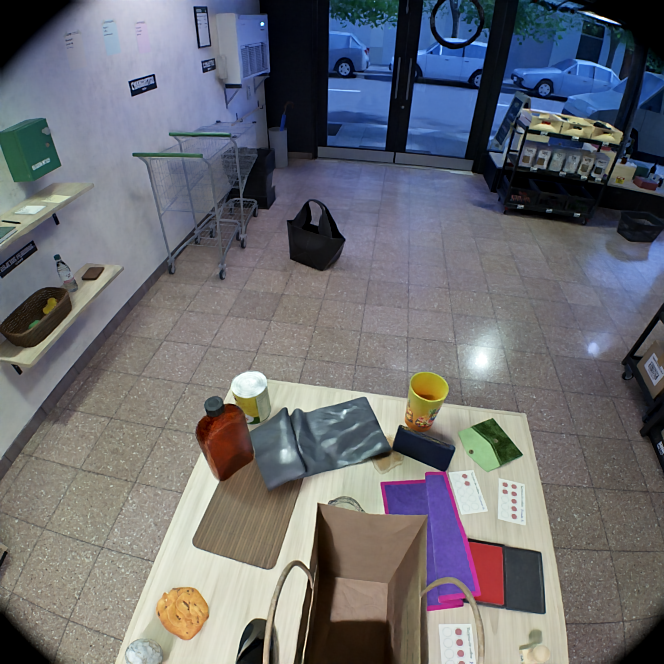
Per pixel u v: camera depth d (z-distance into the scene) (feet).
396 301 9.051
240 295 9.067
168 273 9.702
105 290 7.608
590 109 20.682
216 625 1.821
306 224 10.146
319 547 1.675
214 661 1.694
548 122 11.142
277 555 2.094
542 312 8.901
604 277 10.222
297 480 2.440
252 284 9.417
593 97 22.269
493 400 6.900
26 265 5.560
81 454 5.817
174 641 1.747
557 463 5.942
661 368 6.163
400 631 1.500
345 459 2.563
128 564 4.658
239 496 2.347
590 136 10.826
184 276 9.612
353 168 15.933
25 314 5.527
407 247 10.994
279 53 13.953
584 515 5.279
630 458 5.980
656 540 4.910
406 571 1.542
